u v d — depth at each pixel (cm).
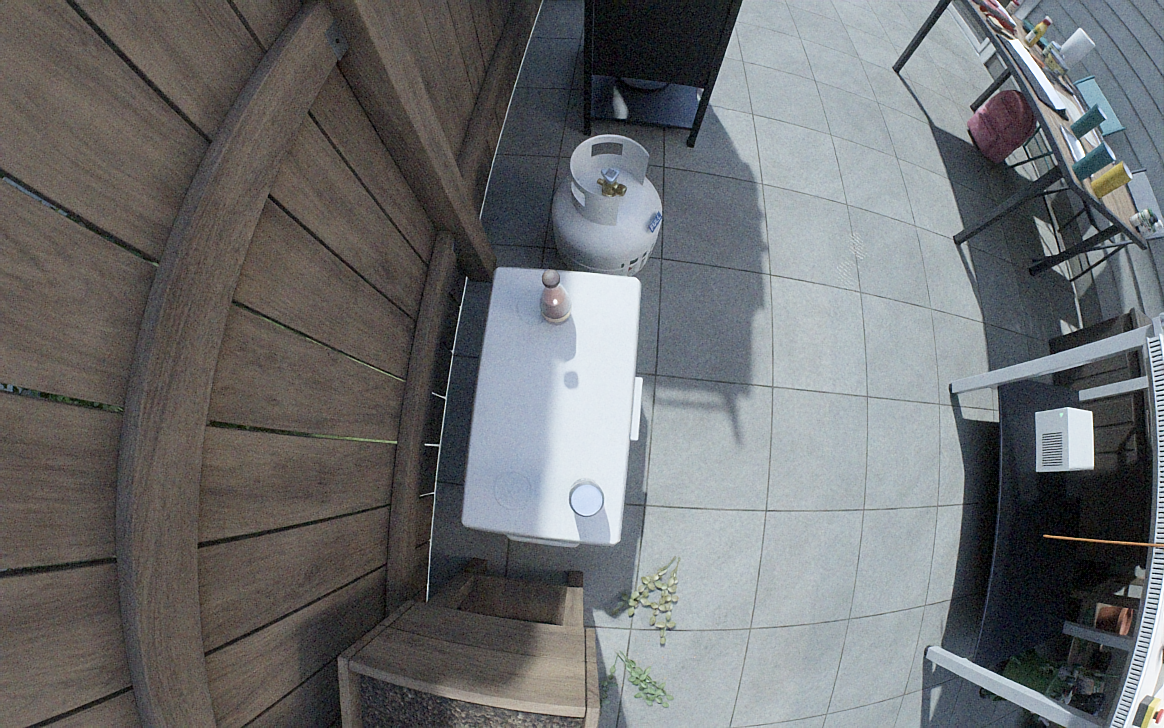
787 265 134.3
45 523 13.4
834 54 161.6
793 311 131.0
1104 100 80.9
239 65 28.4
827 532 116.7
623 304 90.6
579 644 62.5
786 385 126.1
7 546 9.1
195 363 29.7
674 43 98.3
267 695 38.3
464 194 92.7
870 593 112.0
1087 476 98.4
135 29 14.1
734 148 144.2
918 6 187.6
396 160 70.2
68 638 12.5
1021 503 94.0
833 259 135.3
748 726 103.3
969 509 116.6
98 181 16.8
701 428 123.5
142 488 22.7
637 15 90.1
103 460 20.6
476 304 130.7
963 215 142.7
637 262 113.4
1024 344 130.4
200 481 33.4
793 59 158.3
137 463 22.4
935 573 112.2
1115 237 102.8
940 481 119.2
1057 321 133.5
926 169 147.1
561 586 99.7
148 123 20.1
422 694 45.9
